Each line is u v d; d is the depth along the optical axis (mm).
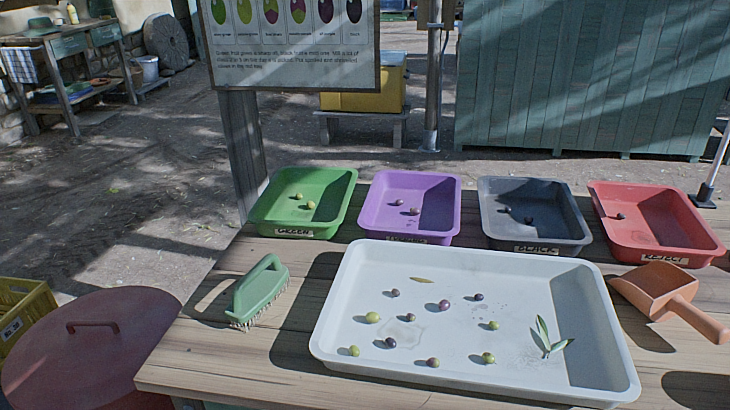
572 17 2900
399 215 1075
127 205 2932
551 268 849
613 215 1048
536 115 3256
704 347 711
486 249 961
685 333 738
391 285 860
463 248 885
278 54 1234
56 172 3406
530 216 1024
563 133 3286
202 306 830
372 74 1219
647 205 1079
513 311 791
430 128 3443
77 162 3554
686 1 2740
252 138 1398
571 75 3078
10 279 1771
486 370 685
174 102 4829
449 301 795
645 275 833
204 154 3608
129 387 1054
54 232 2678
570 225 988
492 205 1102
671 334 737
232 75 1287
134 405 1093
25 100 3964
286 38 1209
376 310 804
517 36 3015
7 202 3022
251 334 768
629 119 3155
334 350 728
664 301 731
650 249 857
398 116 3455
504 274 872
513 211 1075
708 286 833
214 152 3636
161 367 711
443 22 3104
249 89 1300
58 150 3781
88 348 1125
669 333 739
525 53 3060
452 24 3138
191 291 2190
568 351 710
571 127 3255
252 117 1388
